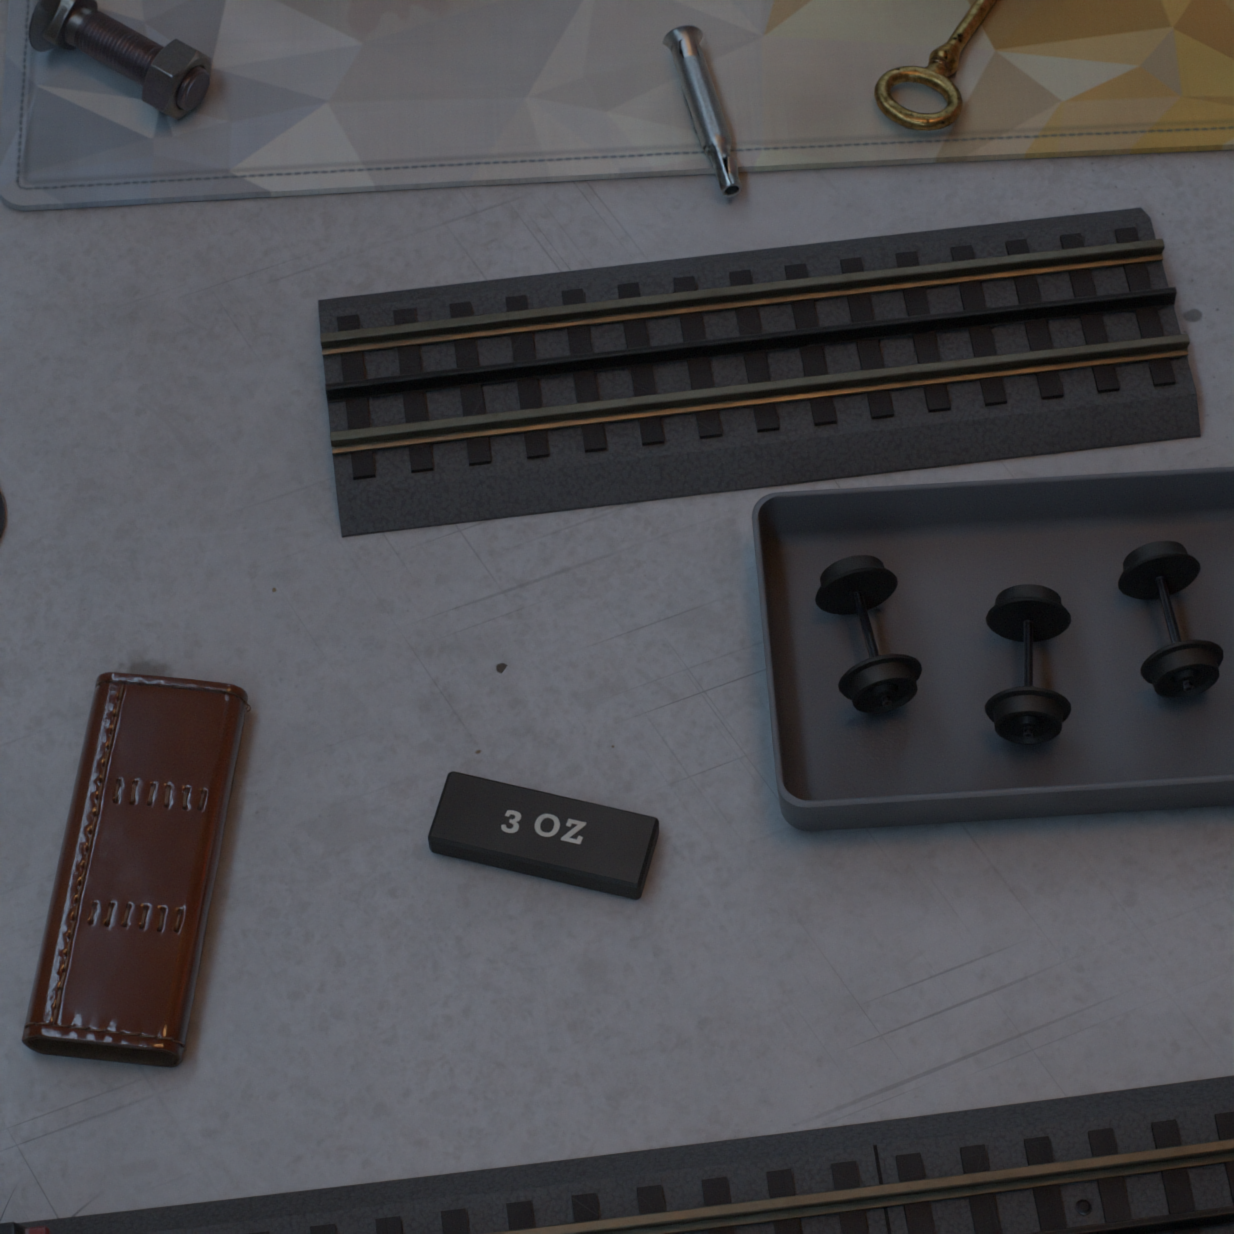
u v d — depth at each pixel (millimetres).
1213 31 1072
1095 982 909
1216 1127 878
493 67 1069
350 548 982
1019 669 956
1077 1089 893
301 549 982
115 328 1024
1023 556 975
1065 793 915
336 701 957
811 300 1012
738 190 1039
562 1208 869
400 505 983
